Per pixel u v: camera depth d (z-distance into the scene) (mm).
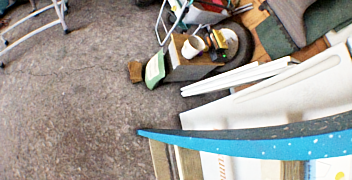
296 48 371
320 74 163
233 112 475
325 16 259
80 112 815
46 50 815
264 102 339
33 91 684
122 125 903
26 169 457
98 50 1009
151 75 914
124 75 1027
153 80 920
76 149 719
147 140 929
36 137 601
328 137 65
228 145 213
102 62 992
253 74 459
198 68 952
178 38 815
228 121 505
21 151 488
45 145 619
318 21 315
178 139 379
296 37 343
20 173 406
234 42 1047
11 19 632
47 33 851
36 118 644
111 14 1173
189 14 791
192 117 802
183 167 373
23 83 649
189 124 849
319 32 335
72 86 844
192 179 365
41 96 710
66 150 684
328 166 113
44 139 630
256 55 980
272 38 636
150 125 974
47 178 530
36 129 620
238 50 984
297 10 275
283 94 273
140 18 1278
